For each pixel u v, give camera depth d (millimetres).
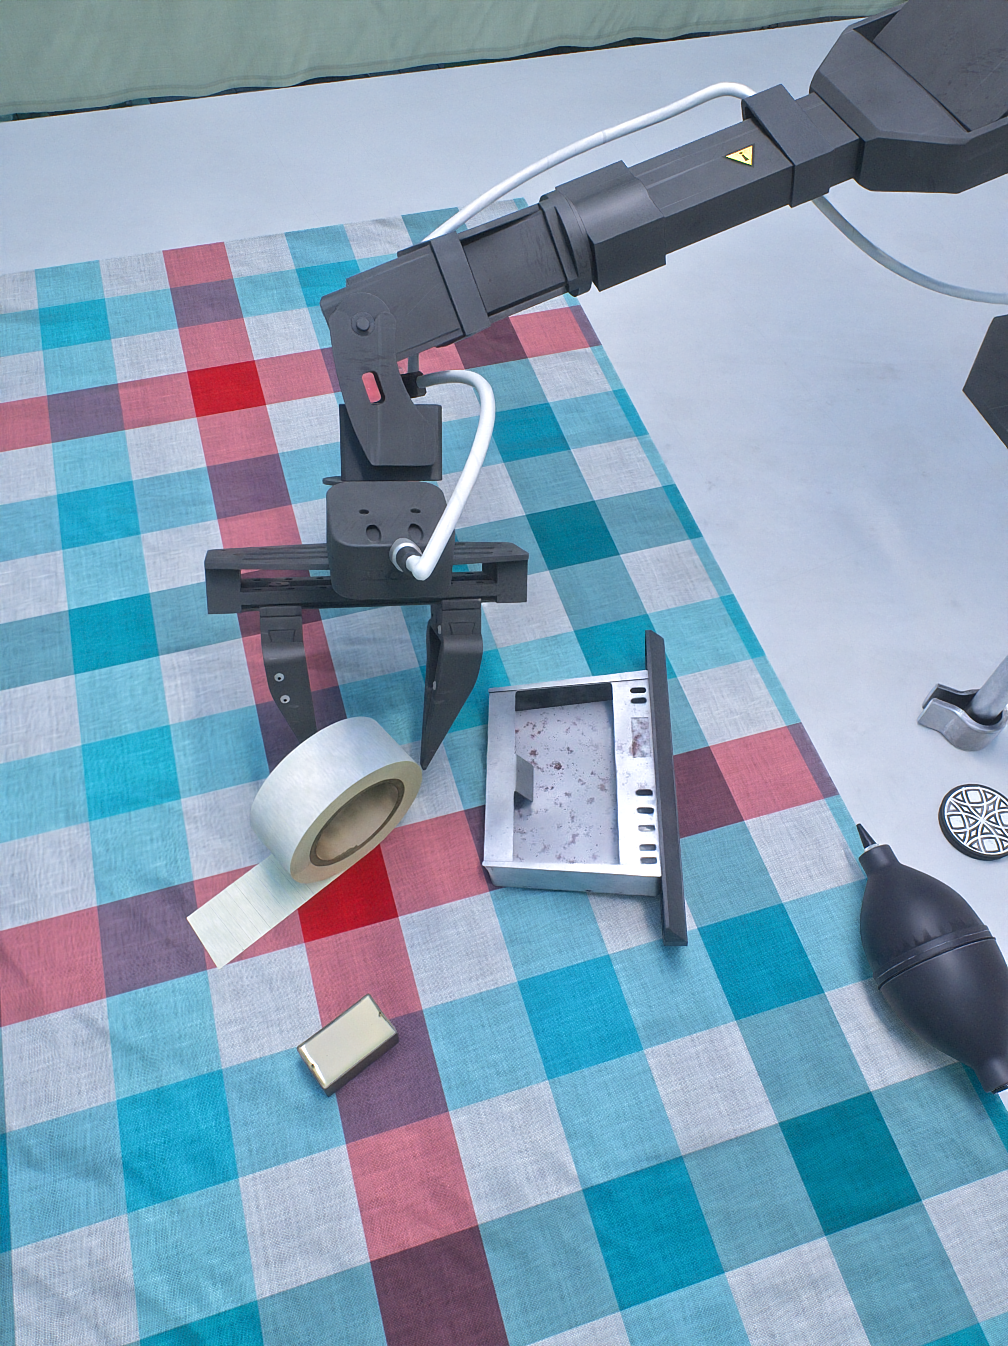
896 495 710
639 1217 462
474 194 884
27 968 513
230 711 597
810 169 460
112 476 692
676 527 685
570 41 1024
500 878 534
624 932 533
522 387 754
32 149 898
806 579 667
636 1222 461
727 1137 481
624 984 519
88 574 647
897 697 619
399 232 850
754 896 546
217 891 538
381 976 517
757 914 541
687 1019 510
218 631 627
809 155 456
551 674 618
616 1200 465
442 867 549
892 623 650
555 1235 457
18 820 555
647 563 668
